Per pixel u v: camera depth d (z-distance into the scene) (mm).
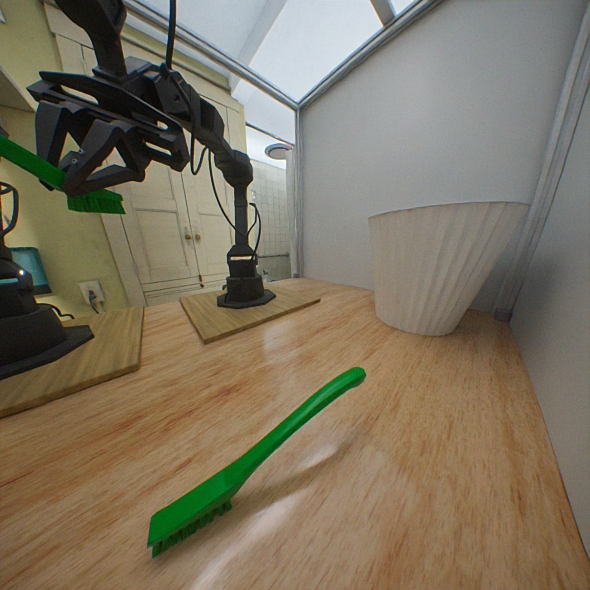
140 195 888
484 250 263
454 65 391
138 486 132
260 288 566
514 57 321
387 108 524
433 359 281
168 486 133
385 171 574
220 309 496
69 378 231
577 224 213
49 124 128
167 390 232
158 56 785
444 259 282
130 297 951
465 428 171
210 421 189
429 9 390
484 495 120
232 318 433
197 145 1003
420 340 338
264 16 693
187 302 565
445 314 325
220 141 305
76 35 606
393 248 333
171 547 101
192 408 205
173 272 1070
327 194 771
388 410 197
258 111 1326
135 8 371
